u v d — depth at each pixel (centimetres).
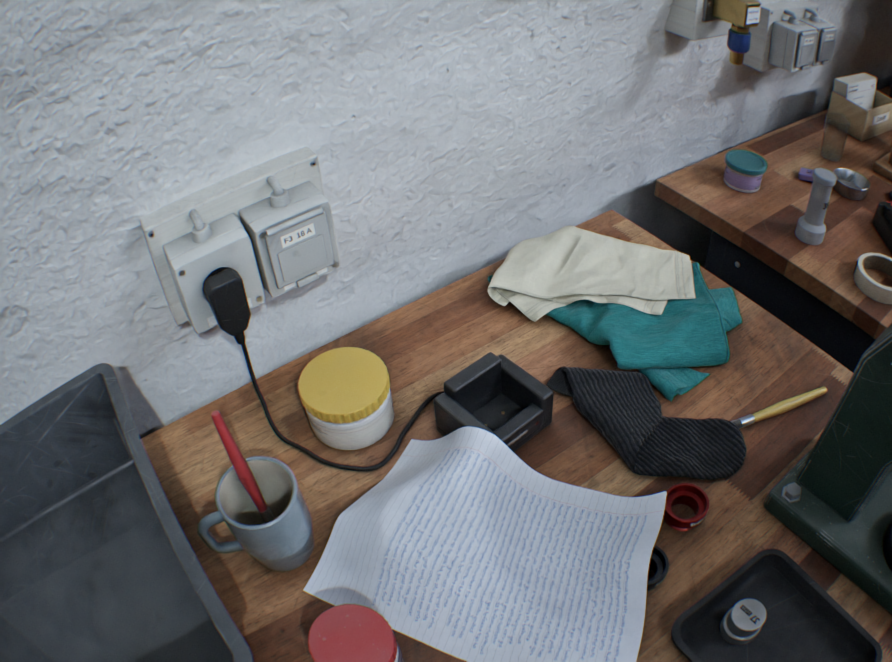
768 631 50.5
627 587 53.1
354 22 60.6
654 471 64.0
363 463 65.2
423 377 74.1
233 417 68.9
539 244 89.5
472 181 89.3
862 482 52.5
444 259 95.7
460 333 79.4
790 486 58.4
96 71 43.6
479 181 90.1
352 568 54.8
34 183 45.5
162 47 47.4
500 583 53.6
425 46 69.3
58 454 55.1
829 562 55.6
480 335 79.1
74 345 60.4
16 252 48.0
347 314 88.7
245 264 61.2
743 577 53.9
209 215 61.0
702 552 57.6
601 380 71.9
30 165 44.0
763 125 134.5
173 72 50.2
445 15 67.8
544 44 80.1
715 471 64.0
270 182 62.7
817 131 125.1
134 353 67.8
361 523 56.5
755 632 49.0
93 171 50.4
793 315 96.9
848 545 53.8
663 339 75.2
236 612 51.5
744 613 49.2
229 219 61.6
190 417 68.5
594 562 56.3
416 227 87.8
